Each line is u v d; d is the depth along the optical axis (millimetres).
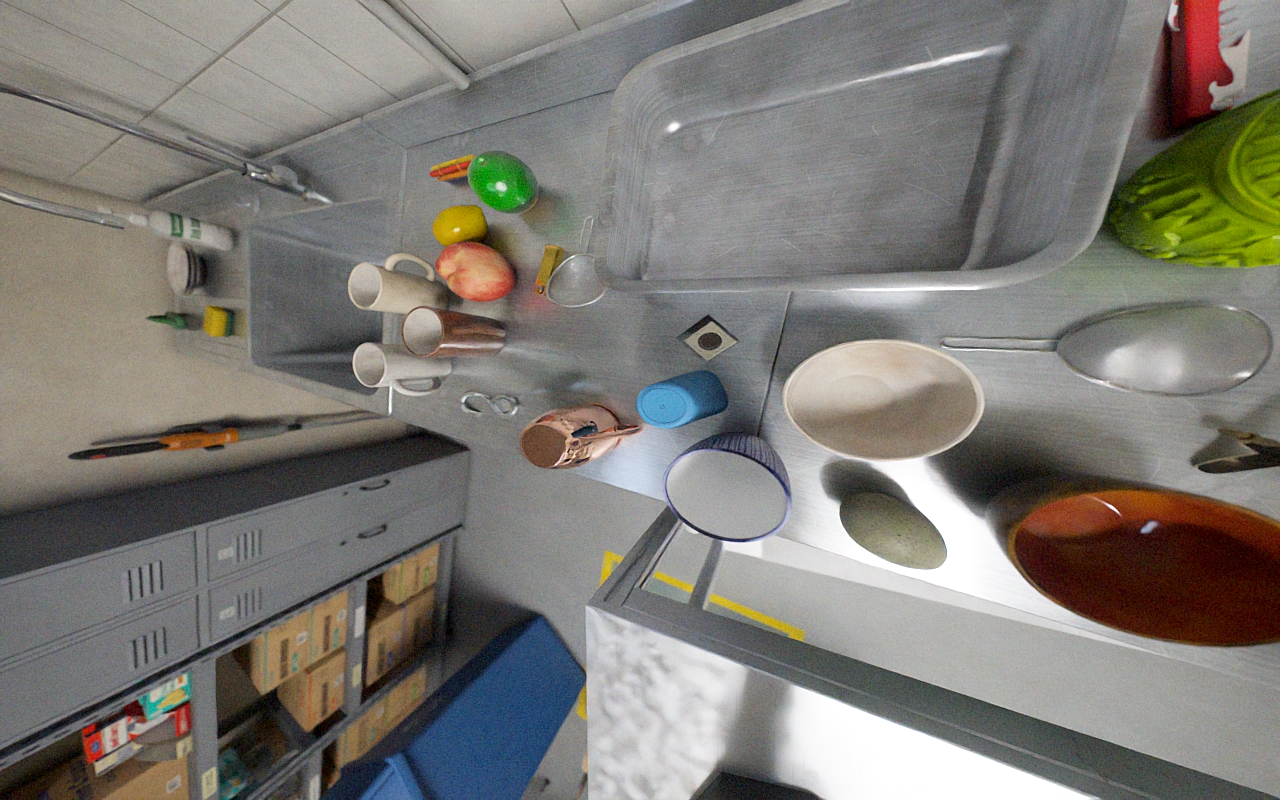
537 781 1750
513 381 441
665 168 330
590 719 377
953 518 251
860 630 1050
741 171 300
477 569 1850
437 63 329
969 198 235
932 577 259
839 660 301
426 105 404
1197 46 183
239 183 712
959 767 233
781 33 229
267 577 1129
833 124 267
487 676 1320
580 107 369
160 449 1065
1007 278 184
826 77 257
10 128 610
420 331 406
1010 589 240
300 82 414
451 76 344
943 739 237
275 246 831
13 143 672
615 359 371
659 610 363
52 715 812
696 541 1272
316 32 339
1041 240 184
